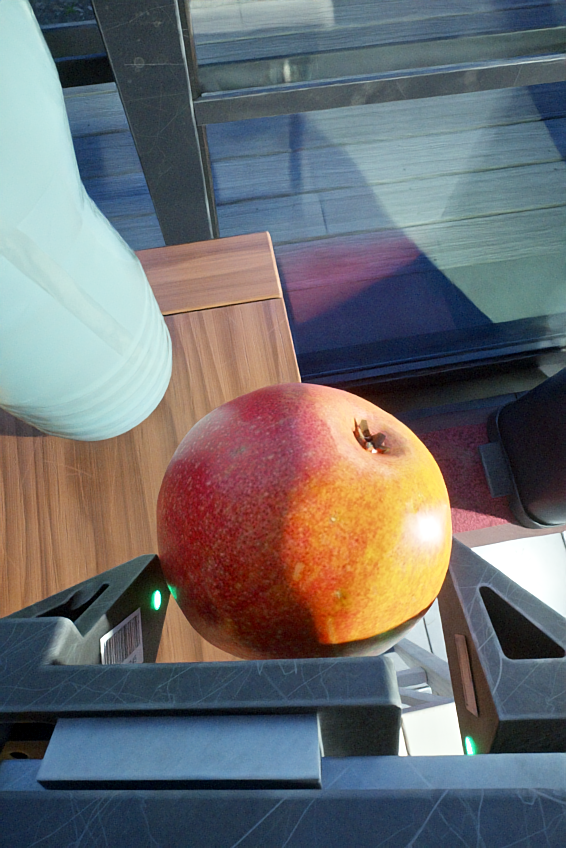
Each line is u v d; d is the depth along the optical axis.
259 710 0.068
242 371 0.249
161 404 0.243
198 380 0.247
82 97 1.258
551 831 0.052
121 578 0.114
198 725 0.068
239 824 0.056
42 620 0.084
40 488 0.230
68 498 0.229
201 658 0.212
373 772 0.066
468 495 0.996
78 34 0.331
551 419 0.805
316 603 0.091
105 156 1.210
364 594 0.091
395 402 1.050
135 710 0.069
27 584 0.218
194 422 0.241
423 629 0.932
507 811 0.054
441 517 0.100
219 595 0.096
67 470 0.233
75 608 0.107
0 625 0.084
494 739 0.089
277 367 0.250
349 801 0.057
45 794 0.061
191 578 0.101
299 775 0.062
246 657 0.105
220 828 0.056
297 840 0.054
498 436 0.982
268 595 0.092
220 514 0.094
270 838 0.055
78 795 0.061
